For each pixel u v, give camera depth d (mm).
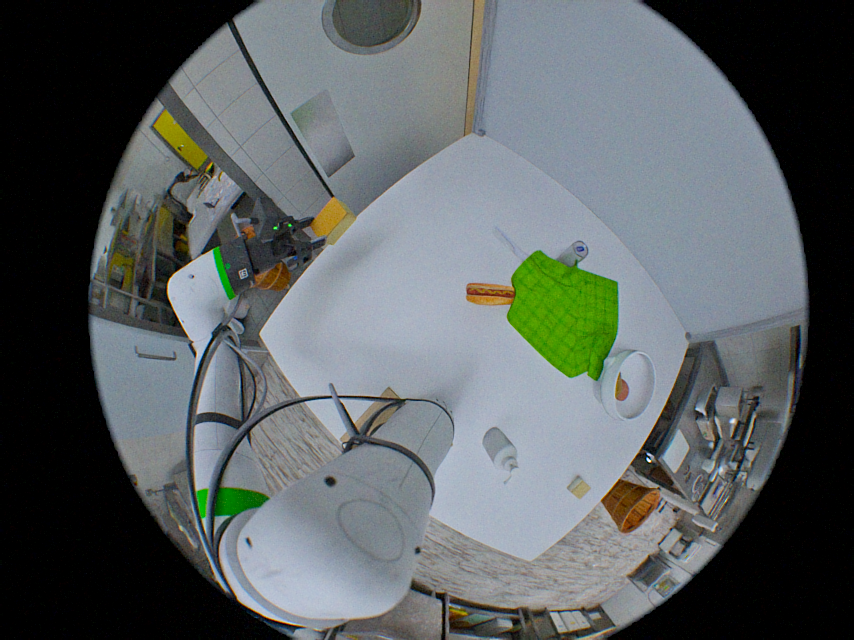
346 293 720
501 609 890
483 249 750
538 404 659
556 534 544
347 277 731
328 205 416
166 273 1229
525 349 691
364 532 70
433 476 208
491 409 658
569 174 736
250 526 50
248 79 247
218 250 241
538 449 629
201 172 939
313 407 648
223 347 261
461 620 712
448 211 777
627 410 563
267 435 1354
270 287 1407
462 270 736
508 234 762
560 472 609
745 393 288
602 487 583
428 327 702
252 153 534
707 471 459
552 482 602
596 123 460
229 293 270
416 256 744
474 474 615
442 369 680
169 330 569
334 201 414
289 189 855
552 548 1153
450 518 578
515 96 577
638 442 614
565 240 763
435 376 676
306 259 389
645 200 535
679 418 599
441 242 754
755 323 253
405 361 683
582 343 691
